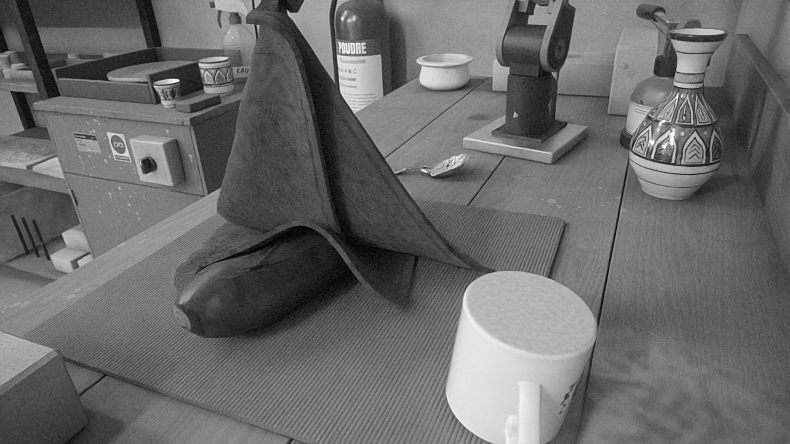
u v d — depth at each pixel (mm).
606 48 1290
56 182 1737
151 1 1799
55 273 1969
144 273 514
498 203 628
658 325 418
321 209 460
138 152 1291
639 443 322
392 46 1513
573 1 1275
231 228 552
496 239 541
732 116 884
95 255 1646
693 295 451
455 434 327
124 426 352
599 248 526
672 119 576
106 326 442
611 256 516
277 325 432
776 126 588
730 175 670
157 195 1400
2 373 308
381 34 1384
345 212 469
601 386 364
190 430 346
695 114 569
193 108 1261
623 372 375
